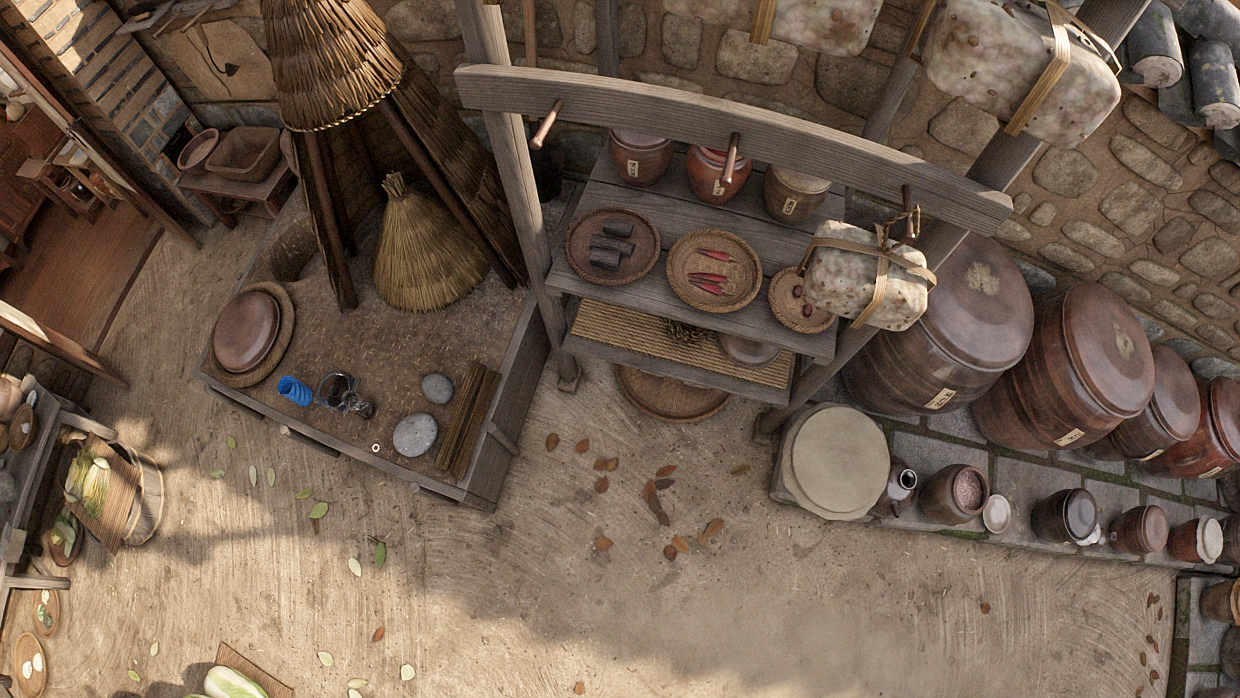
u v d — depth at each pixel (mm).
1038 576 1497
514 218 966
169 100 1659
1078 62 246
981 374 1110
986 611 1462
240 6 1251
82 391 1789
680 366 1413
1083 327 1064
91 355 1784
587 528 1660
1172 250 1016
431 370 1498
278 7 674
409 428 1365
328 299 1605
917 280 626
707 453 1762
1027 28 254
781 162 608
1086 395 1063
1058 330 1152
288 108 862
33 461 1220
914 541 1604
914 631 1464
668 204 1205
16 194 2053
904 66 913
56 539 1455
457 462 1362
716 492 1706
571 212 1730
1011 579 1506
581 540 1643
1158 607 1347
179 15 1209
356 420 1431
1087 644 1341
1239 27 466
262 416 1787
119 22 1224
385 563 1590
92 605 1374
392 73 924
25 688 1095
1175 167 813
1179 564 1324
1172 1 208
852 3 290
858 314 666
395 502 1683
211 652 1378
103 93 1292
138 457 1539
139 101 1495
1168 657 1233
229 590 1496
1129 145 844
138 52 1384
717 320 1079
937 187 543
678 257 1128
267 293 1585
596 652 1485
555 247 1671
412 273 1486
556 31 1240
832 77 1121
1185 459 1211
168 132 1726
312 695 1359
